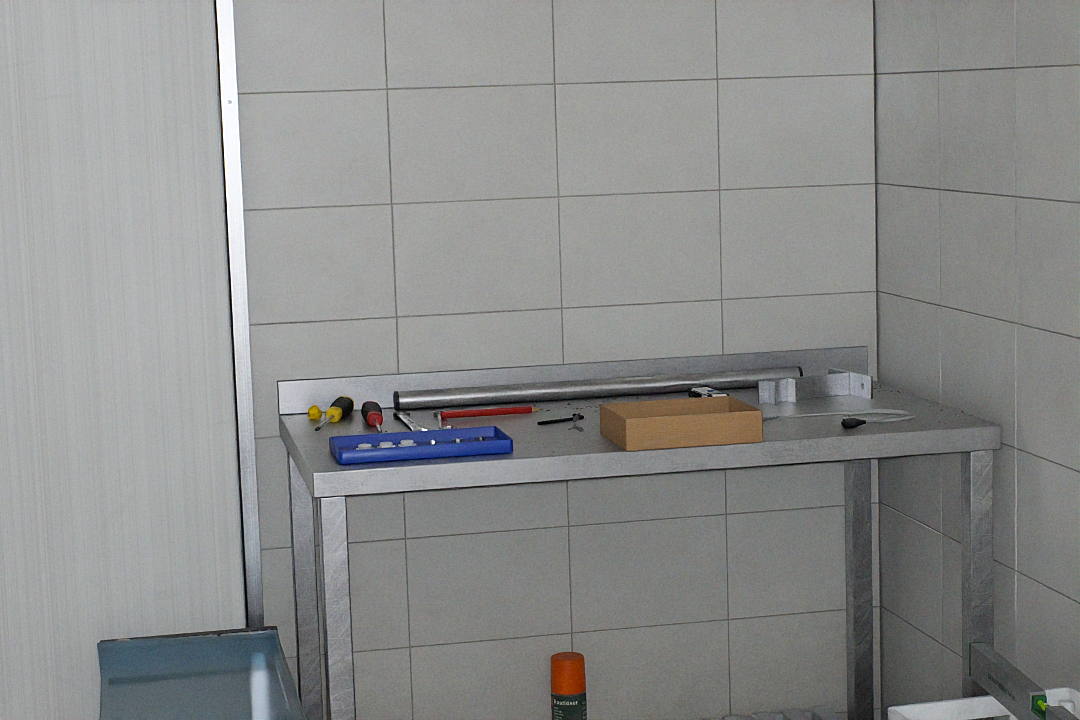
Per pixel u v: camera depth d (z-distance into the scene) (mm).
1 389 3469
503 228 3683
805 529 3873
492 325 3700
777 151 3773
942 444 3251
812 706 3919
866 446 3225
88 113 3445
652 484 3799
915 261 3661
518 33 3647
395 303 3660
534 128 3673
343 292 3636
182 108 3477
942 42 3487
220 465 3562
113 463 3523
